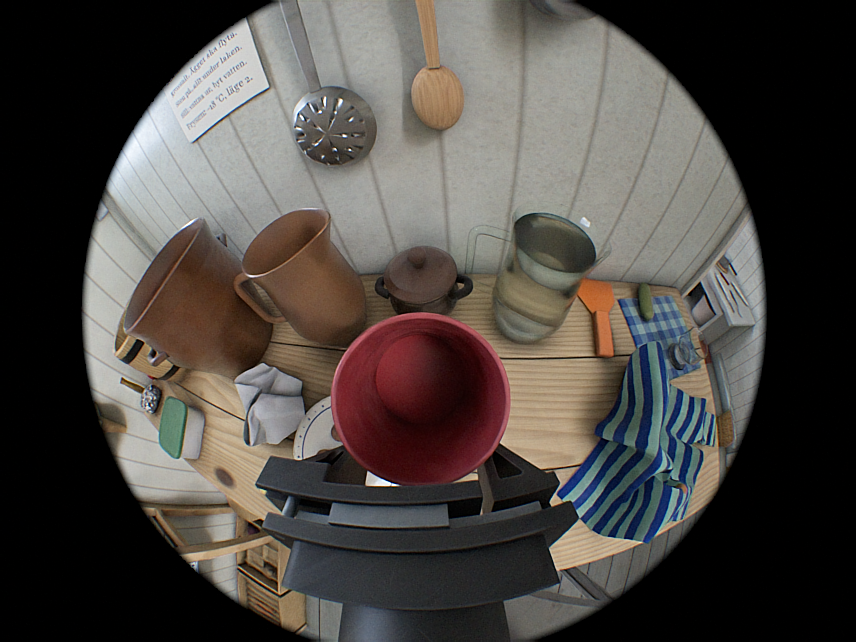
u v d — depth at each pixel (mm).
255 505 232
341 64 143
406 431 155
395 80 165
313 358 370
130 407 283
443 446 124
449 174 266
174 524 262
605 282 377
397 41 125
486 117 194
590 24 62
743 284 504
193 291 211
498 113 187
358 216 337
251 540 407
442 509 57
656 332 301
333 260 272
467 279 321
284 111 183
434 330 144
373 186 289
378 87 171
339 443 285
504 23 95
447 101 164
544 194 266
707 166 117
